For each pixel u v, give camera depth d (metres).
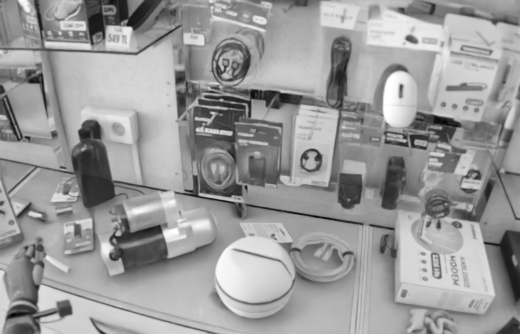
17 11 0.974
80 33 0.782
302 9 0.824
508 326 0.714
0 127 1.059
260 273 0.723
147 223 0.822
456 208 0.964
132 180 1.198
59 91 1.085
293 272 0.771
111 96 1.054
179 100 0.978
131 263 0.846
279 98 0.922
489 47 0.642
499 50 0.640
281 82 0.925
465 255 0.852
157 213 0.824
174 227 0.875
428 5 0.735
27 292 0.695
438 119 0.857
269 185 0.892
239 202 1.053
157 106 1.038
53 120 1.109
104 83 1.037
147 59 0.970
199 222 0.900
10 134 1.071
